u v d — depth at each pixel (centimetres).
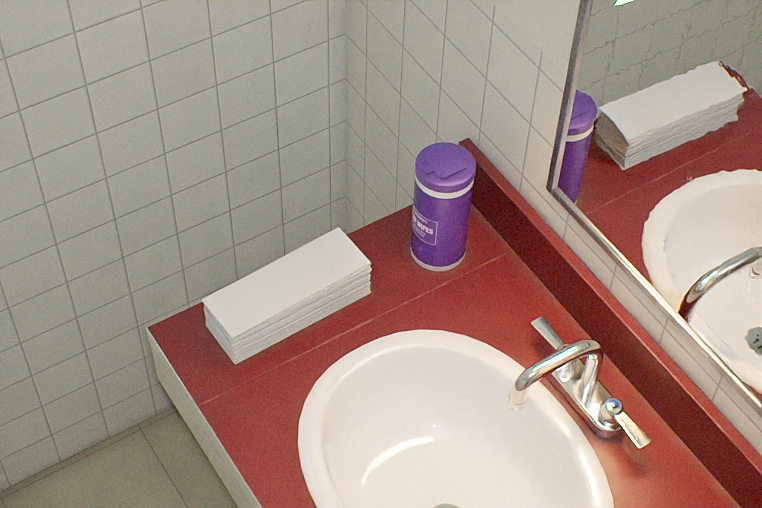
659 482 177.9
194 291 256.6
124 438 275.9
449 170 184.8
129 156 220.0
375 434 196.2
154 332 191.0
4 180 208.2
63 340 244.6
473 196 206.1
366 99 232.6
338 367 187.0
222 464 185.6
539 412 184.2
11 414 251.7
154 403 276.3
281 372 187.3
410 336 190.6
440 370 193.2
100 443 275.1
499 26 181.8
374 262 200.1
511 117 189.7
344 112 243.5
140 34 202.6
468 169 185.6
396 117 224.7
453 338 190.6
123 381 264.5
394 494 192.2
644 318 181.1
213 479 270.5
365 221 258.5
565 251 189.6
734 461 172.1
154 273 245.7
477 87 194.8
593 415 181.4
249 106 227.8
